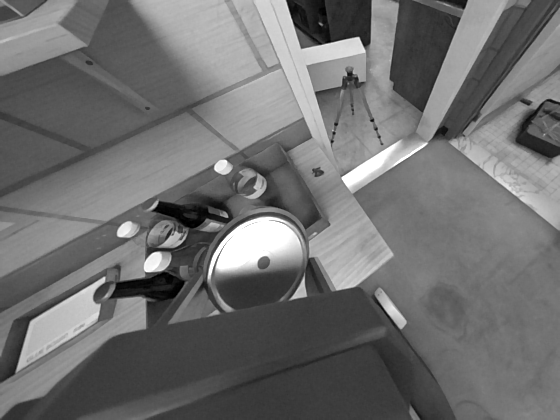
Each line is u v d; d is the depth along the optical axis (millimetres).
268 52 418
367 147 1696
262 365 53
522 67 1033
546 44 951
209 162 546
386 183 1489
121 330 451
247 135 550
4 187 338
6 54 126
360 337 64
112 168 414
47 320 470
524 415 829
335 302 78
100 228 506
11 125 290
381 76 2212
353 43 1963
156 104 374
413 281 1133
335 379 53
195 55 352
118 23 277
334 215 536
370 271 453
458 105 1375
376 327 67
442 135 1666
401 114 1857
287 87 509
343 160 1653
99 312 447
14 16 143
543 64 1229
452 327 1006
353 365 57
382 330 67
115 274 510
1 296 489
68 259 520
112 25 275
